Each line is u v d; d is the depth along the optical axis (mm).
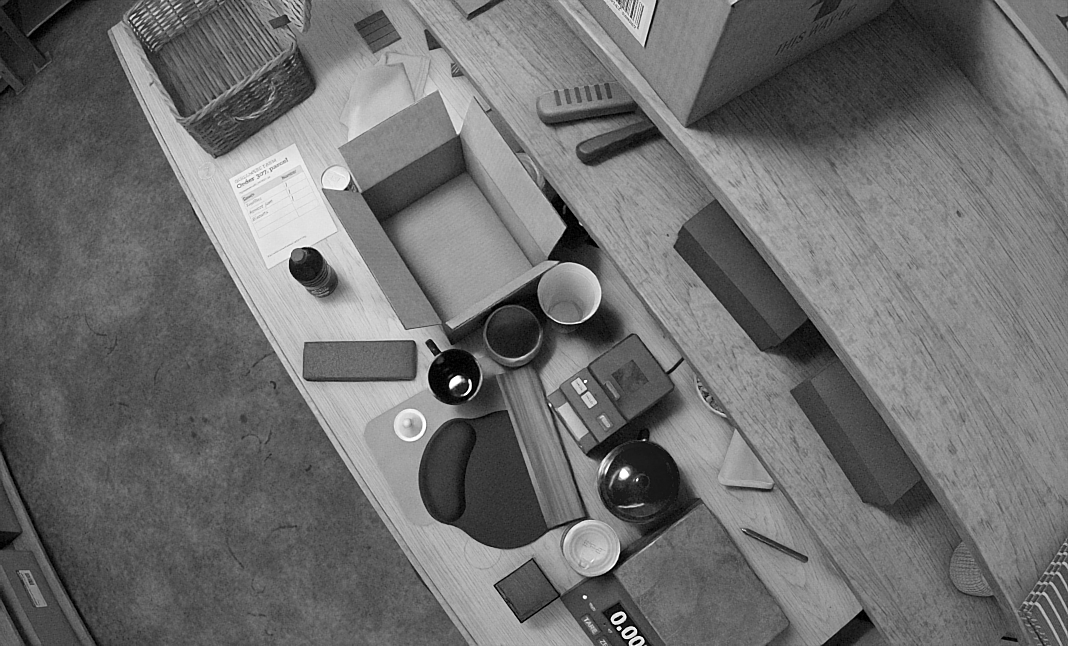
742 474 1218
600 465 1231
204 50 1461
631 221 888
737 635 1122
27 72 2498
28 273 2290
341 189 1265
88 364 2215
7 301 2265
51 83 2479
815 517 804
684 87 505
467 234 1365
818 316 515
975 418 493
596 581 1170
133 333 2241
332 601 2053
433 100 1183
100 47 2511
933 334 508
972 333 508
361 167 1195
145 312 2257
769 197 532
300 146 1413
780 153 541
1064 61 456
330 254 1360
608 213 890
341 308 1335
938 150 544
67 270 2292
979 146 546
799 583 1219
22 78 2492
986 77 569
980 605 772
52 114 2443
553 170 903
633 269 874
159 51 1464
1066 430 489
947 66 564
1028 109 542
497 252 1357
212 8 1499
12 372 2204
